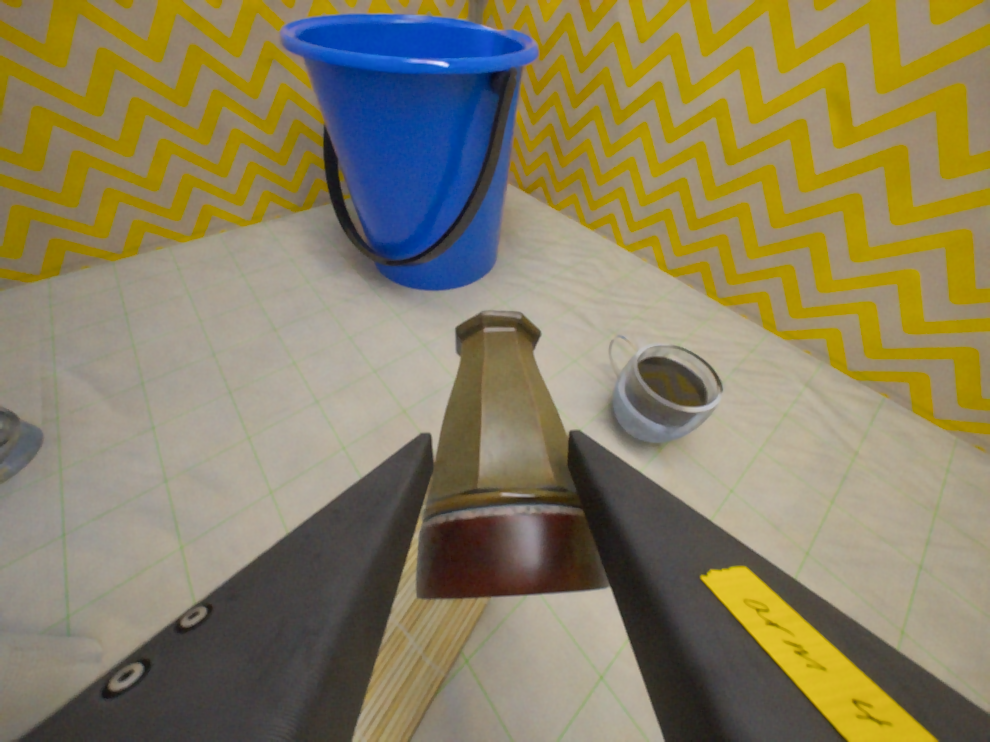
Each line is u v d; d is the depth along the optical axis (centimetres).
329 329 43.8
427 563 10.4
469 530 10.0
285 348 41.4
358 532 7.2
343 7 48.7
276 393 37.3
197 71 43.7
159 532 28.3
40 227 43.7
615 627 25.9
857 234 36.8
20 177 40.3
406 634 24.3
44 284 46.2
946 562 30.2
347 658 5.3
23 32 34.9
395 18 42.5
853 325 40.7
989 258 31.2
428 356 41.9
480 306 48.3
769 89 36.6
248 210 56.7
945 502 33.7
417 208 38.9
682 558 6.3
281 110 51.4
